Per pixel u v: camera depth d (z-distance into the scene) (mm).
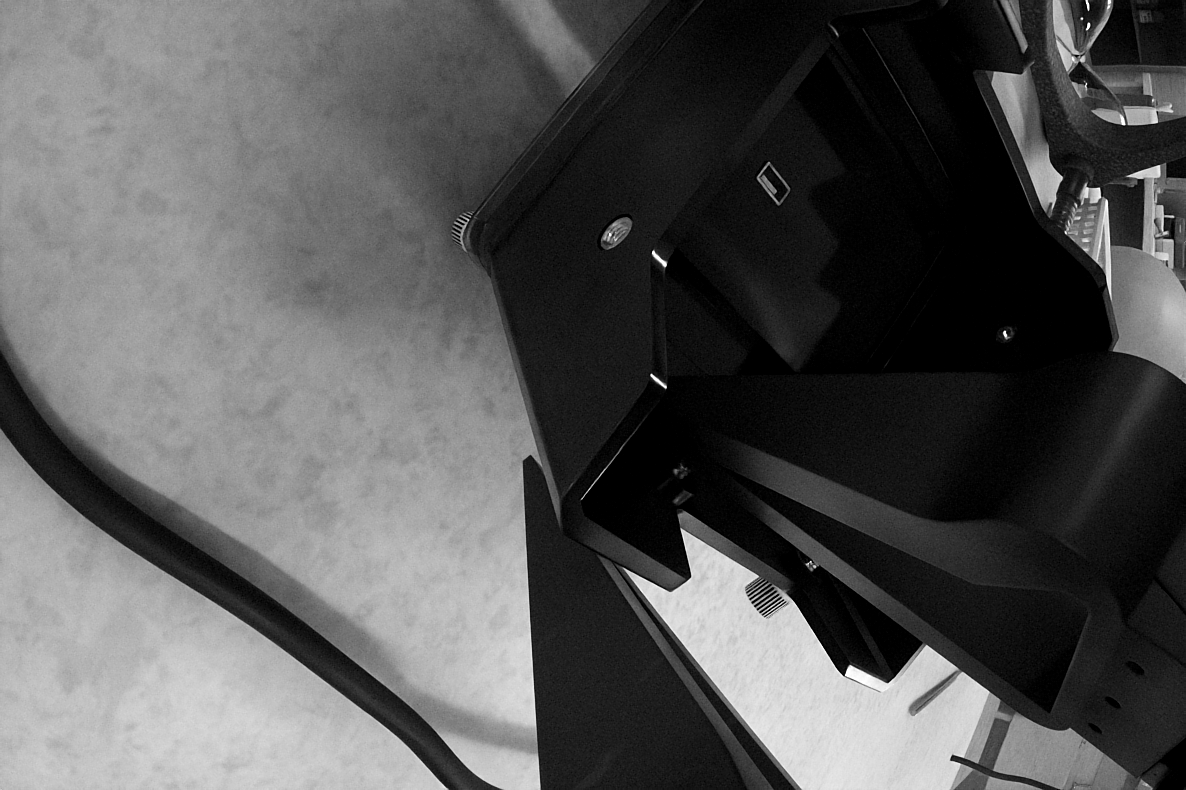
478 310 139
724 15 103
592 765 62
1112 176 392
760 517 101
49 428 84
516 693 156
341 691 112
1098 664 53
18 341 82
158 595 100
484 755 151
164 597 100
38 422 82
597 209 96
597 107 114
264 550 113
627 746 61
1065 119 382
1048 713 72
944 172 153
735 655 221
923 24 104
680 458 100
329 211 115
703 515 106
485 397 142
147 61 90
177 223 97
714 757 55
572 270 92
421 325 130
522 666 157
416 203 126
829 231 134
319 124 111
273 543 114
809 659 263
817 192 129
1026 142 436
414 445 132
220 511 107
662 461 98
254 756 112
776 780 78
